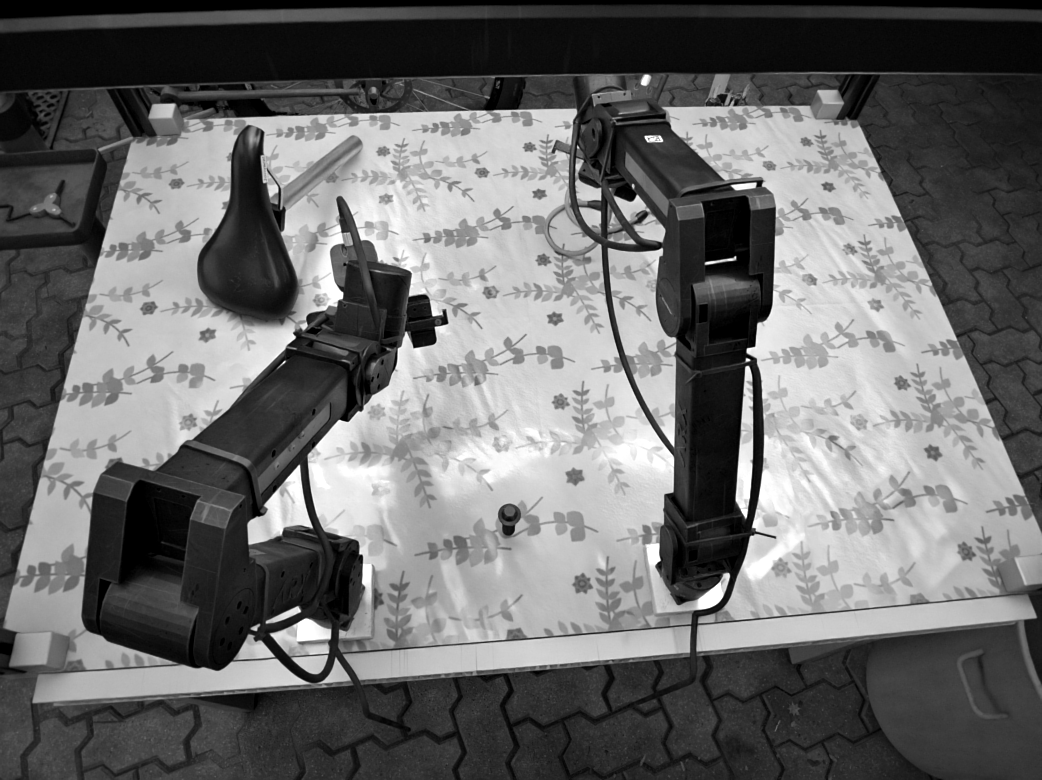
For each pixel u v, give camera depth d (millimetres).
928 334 1001
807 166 1157
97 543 394
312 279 999
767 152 1169
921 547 845
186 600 393
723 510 678
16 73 126
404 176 1104
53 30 120
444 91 2390
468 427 897
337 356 564
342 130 1149
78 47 123
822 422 923
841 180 1145
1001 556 844
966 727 1171
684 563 697
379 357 601
